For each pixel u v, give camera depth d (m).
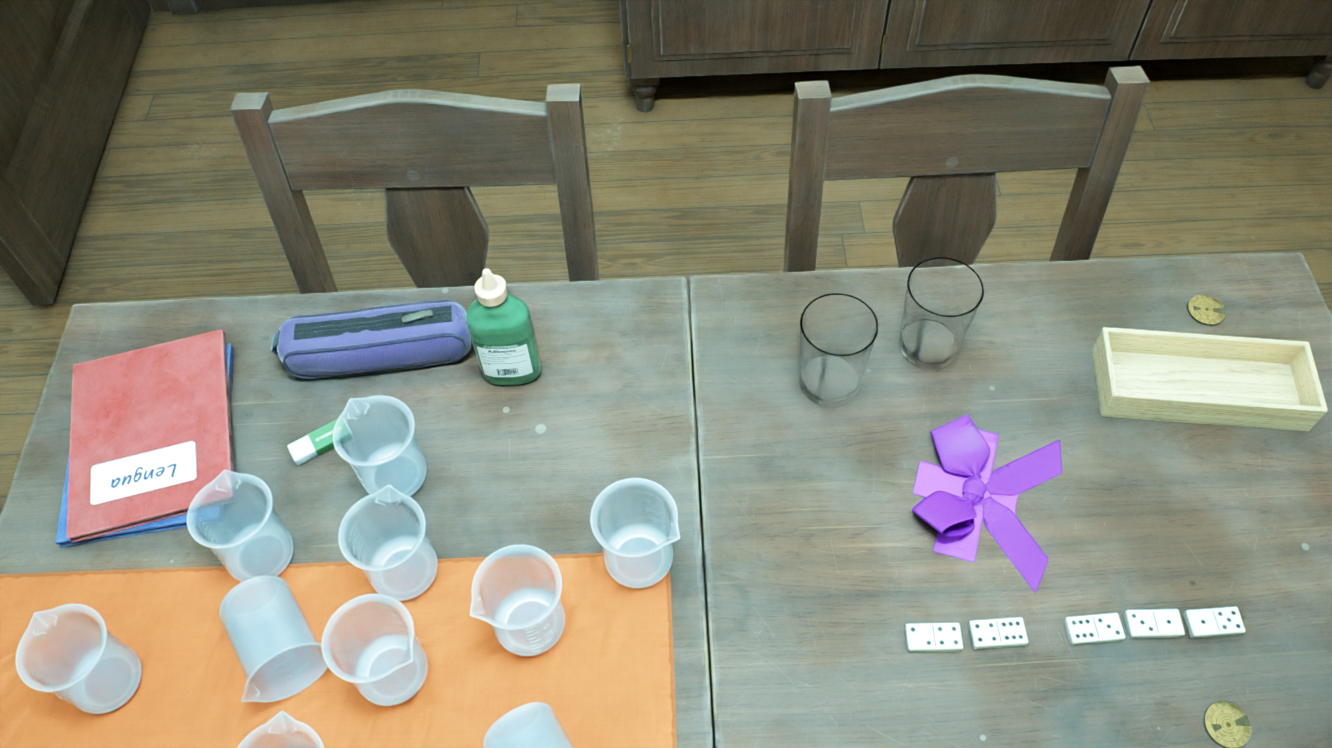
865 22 2.200
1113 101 1.118
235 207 2.308
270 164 1.168
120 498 1.025
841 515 1.020
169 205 2.317
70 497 1.027
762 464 1.054
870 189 2.287
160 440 1.061
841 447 1.062
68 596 0.991
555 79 2.512
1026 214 2.237
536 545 1.011
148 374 1.107
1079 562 0.986
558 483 1.048
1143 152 2.332
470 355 1.137
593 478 1.050
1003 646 0.939
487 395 1.108
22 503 1.049
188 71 2.569
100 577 1.001
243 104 1.119
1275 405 1.029
